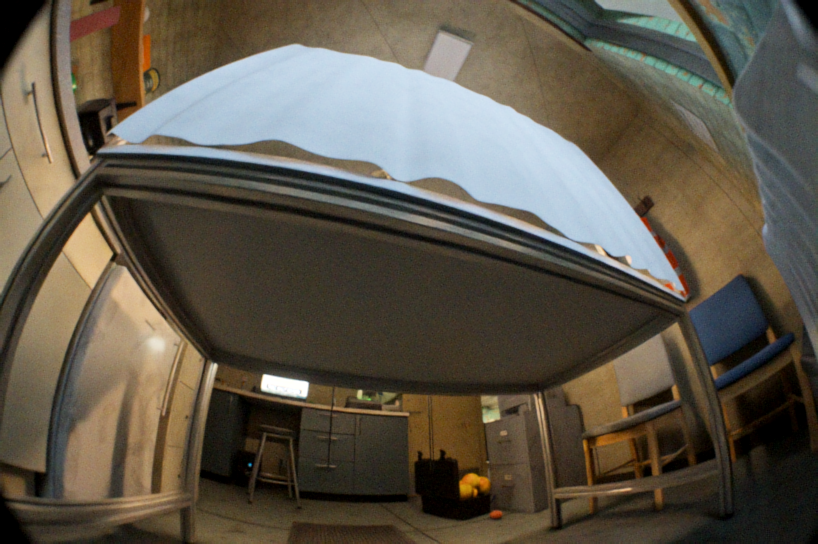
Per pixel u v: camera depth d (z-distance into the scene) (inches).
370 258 17.73
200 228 14.22
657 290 22.43
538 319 25.81
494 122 29.90
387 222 12.99
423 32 46.64
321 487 69.97
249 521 32.81
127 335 20.44
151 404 24.79
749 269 28.12
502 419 68.43
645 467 41.42
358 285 20.14
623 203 34.80
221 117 12.24
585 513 35.16
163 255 15.79
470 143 20.50
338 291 20.70
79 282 12.50
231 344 30.08
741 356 27.46
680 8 5.51
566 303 23.50
